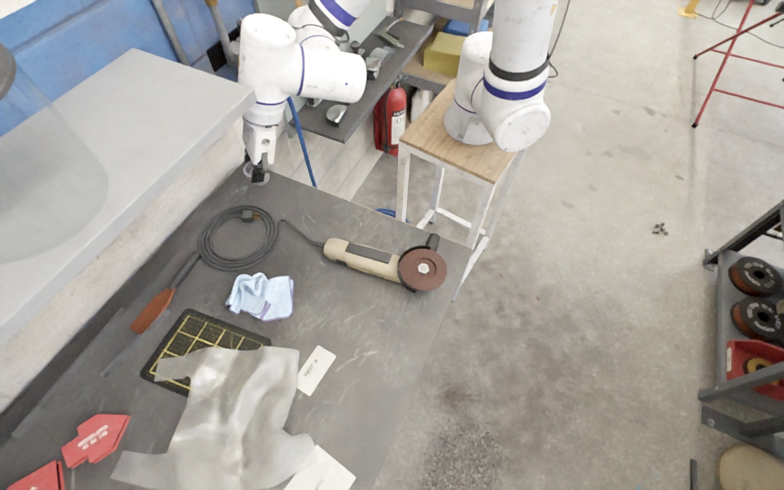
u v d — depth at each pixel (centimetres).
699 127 273.5
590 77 301.8
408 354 92.1
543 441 164.4
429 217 209.3
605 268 210.4
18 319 51.3
